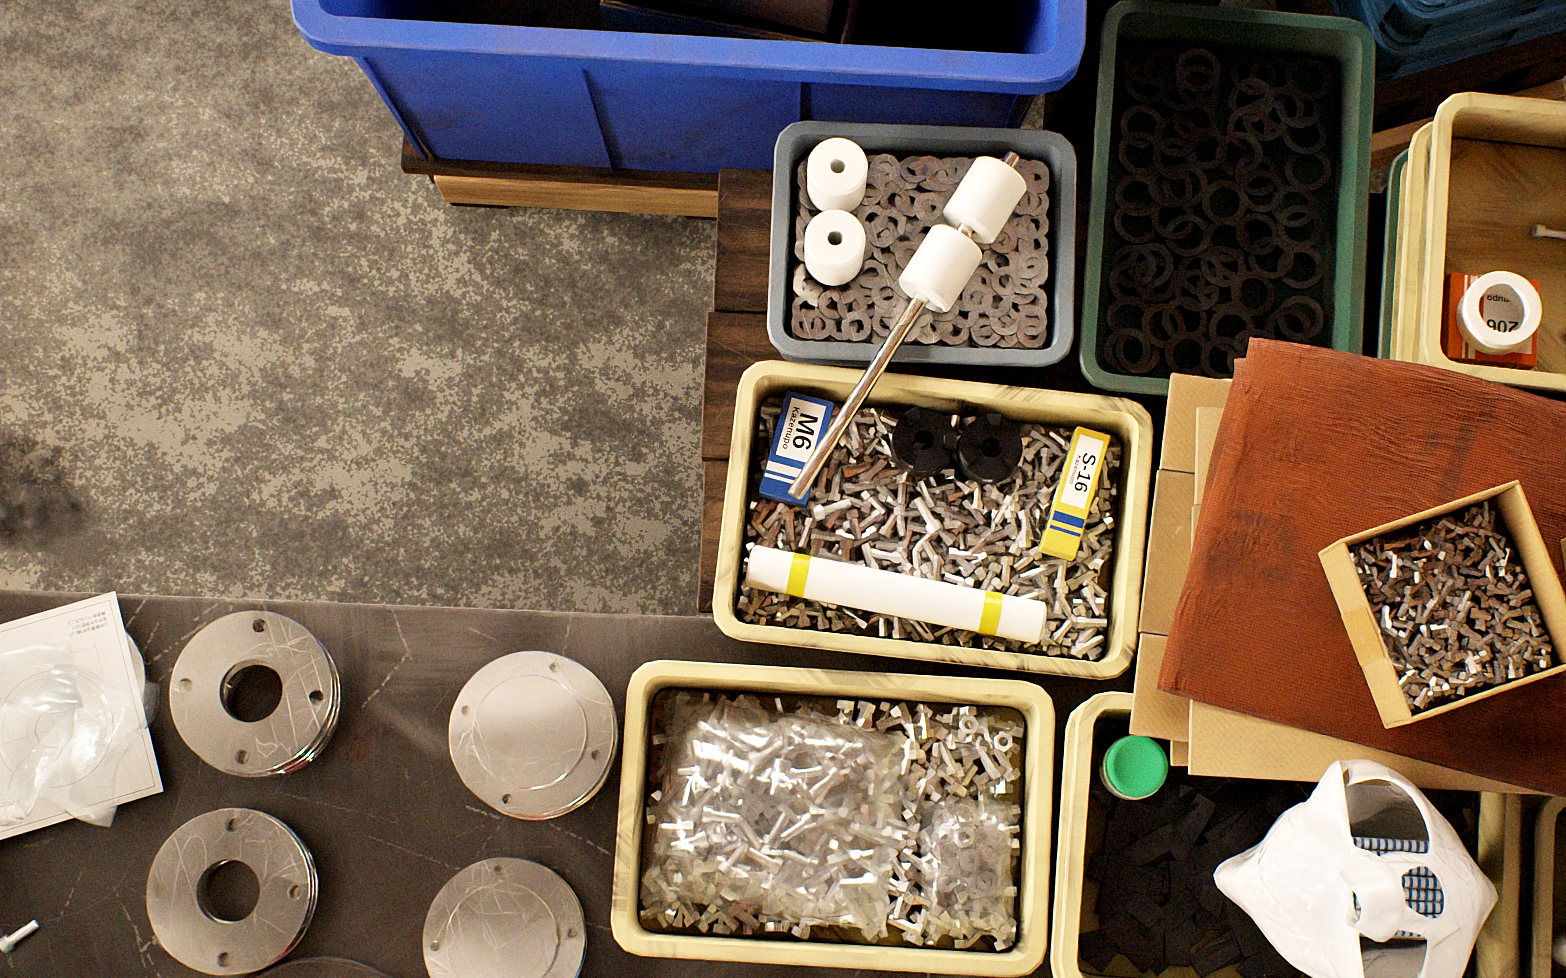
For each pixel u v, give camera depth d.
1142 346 2.240
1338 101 2.313
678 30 2.389
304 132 2.973
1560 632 1.925
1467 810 2.100
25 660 2.188
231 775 2.194
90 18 3.003
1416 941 2.033
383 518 2.874
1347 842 1.864
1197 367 2.237
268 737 2.127
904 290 2.201
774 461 2.188
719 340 2.280
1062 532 2.171
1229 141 2.279
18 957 2.160
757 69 2.168
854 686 2.126
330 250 2.942
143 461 2.887
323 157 2.967
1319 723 1.957
